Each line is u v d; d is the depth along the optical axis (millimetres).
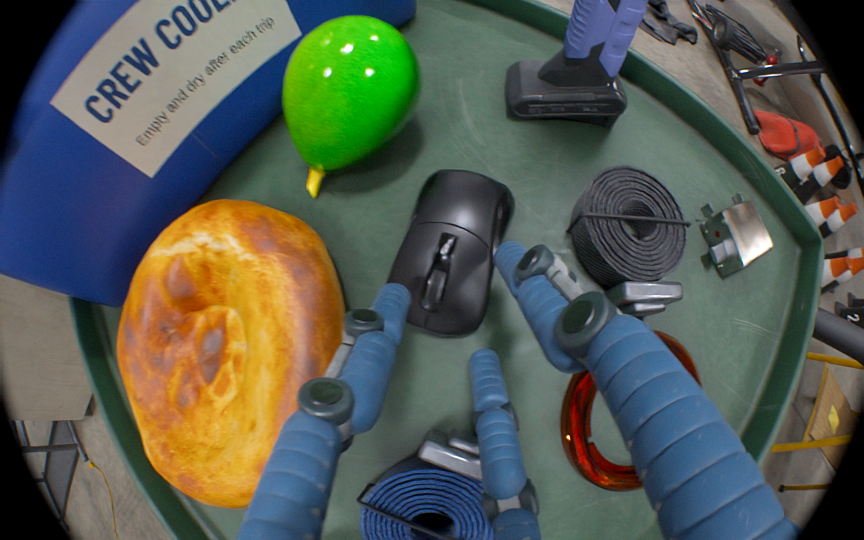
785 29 1539
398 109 165
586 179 207
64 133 89
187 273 171
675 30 1244
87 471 892
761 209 188
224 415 161
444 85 239
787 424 716
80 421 980
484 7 267
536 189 208
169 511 144
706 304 176
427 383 181
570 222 200
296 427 62
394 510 139
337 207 216
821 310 128
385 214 211
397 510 147
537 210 204
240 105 201
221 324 185
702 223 189
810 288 141
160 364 169
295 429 62
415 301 174
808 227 152
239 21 147
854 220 873
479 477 138
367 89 147
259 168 234
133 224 179
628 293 155
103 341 207
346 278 202
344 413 70
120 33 85
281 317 152
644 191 174
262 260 160
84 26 60
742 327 167
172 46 122
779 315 163
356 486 167
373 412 77
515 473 90
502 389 133
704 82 1206
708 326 171
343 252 207
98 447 936
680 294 152
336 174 224
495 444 103
